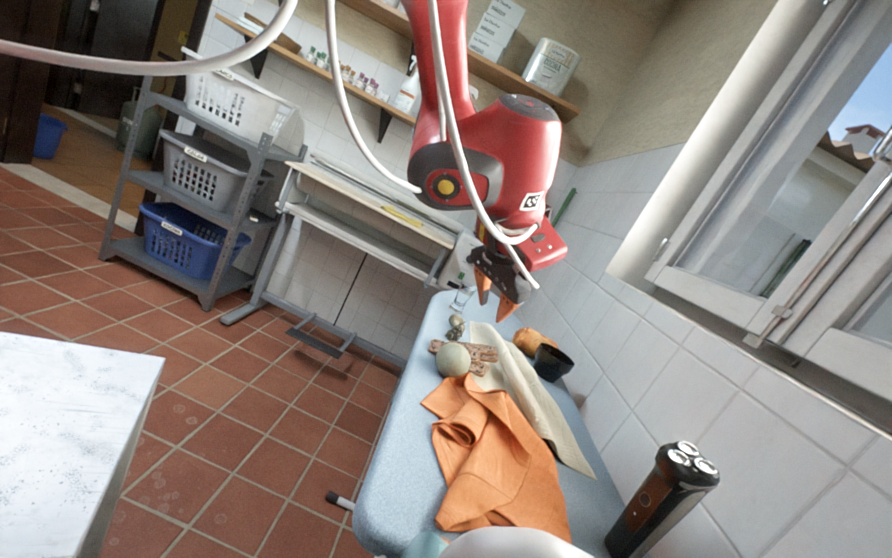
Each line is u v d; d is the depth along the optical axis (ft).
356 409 5.939
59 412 1.249
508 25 5.608
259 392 5.292
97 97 13.389
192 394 4.729
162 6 11.310
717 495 1.567
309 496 4.234
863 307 1.727
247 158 7.054
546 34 6.209
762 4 3.218
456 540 0.801
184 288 6.678
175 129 7.011
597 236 4.206
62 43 11.818
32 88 7.466
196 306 6.376
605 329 3.068
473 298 3.929
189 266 6.399
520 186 1.392
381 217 6.078
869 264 1.734
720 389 1.795
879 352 1.541
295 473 4.411
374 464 1.290
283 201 5.736
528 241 1.514
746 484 1.481
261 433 4.700
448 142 1.319
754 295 2.318
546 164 1.356
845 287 1.784
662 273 3.237
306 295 7.629
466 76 1.512
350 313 7.653
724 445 1.643
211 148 6.843
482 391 1.910
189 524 3.438
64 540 0.970
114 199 5.998
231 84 5.587
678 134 3.528
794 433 1.410
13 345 1.386
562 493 1.529
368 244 6.086
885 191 1.784
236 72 6.704
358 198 5.480
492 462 1.513
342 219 6.963
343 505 4.278
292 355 6.411
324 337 7.418
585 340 3.302
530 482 1.533
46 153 8.594
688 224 3.222
